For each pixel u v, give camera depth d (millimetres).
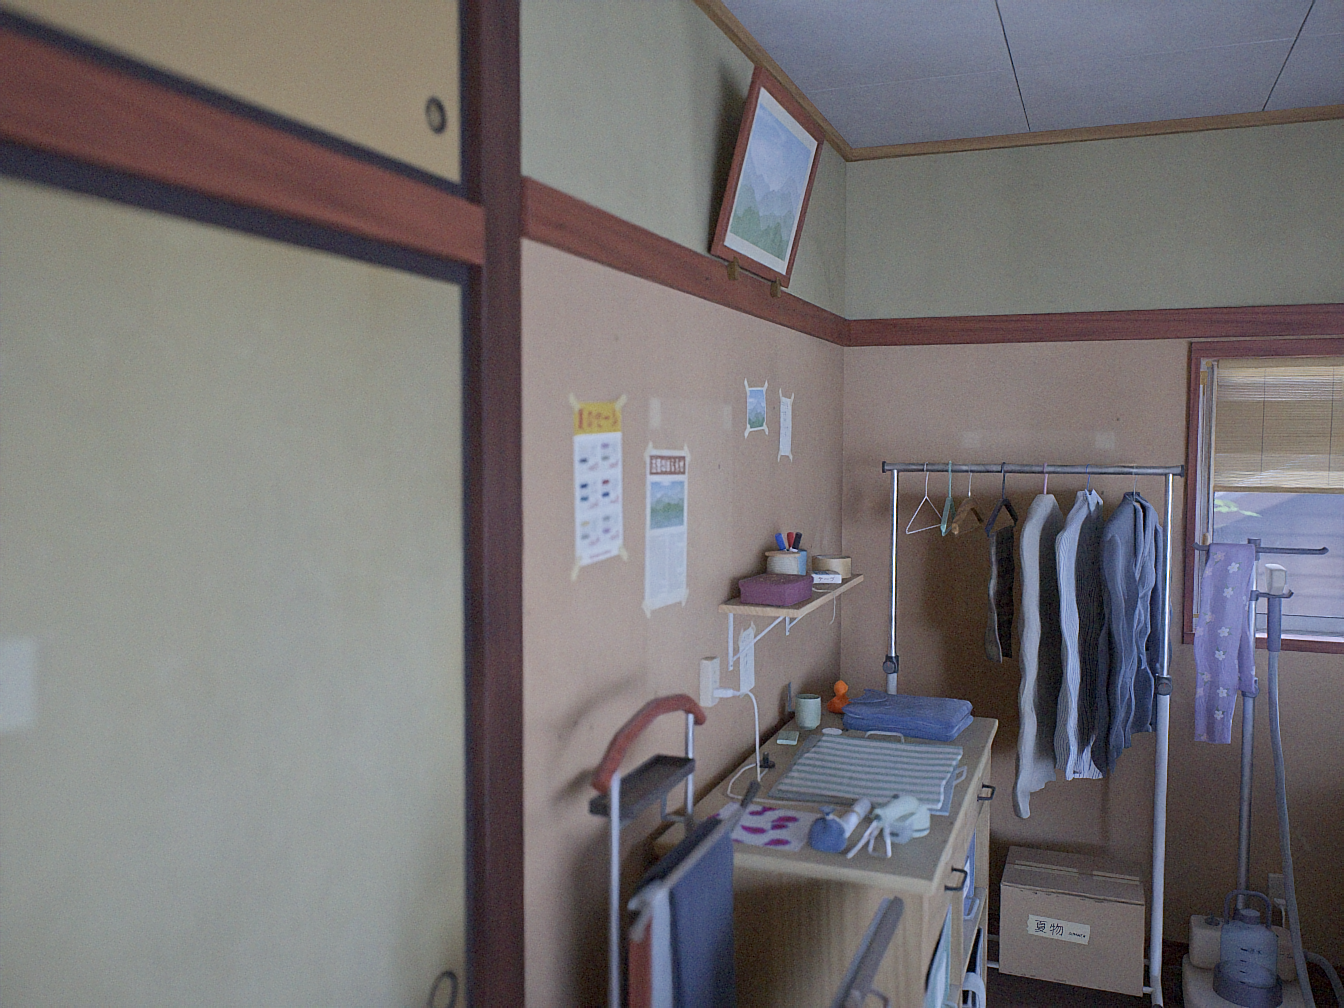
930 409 3433
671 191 2118
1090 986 2934
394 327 1329
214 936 1081
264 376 1126
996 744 3413
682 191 2172
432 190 1356
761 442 2706
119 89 927
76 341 921
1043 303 3299
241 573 1103
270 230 1128
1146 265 3193
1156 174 3171
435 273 1405
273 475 1142
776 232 2605
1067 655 2820
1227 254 3116
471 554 1500
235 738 1101
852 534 3541
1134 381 3220
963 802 2251
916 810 2055
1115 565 2767
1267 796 3149
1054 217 3275
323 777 1227
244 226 1094
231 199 1067
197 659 1052
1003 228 3329
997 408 3361
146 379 989
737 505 2542
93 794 947
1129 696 2993
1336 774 3084
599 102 1815
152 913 1009
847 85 2839
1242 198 3096
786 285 2756
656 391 2072
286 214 1139
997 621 3045
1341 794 3083
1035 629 2869
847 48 2568
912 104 2998
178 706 1032
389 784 1341
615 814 1604
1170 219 3164
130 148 940
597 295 1825
